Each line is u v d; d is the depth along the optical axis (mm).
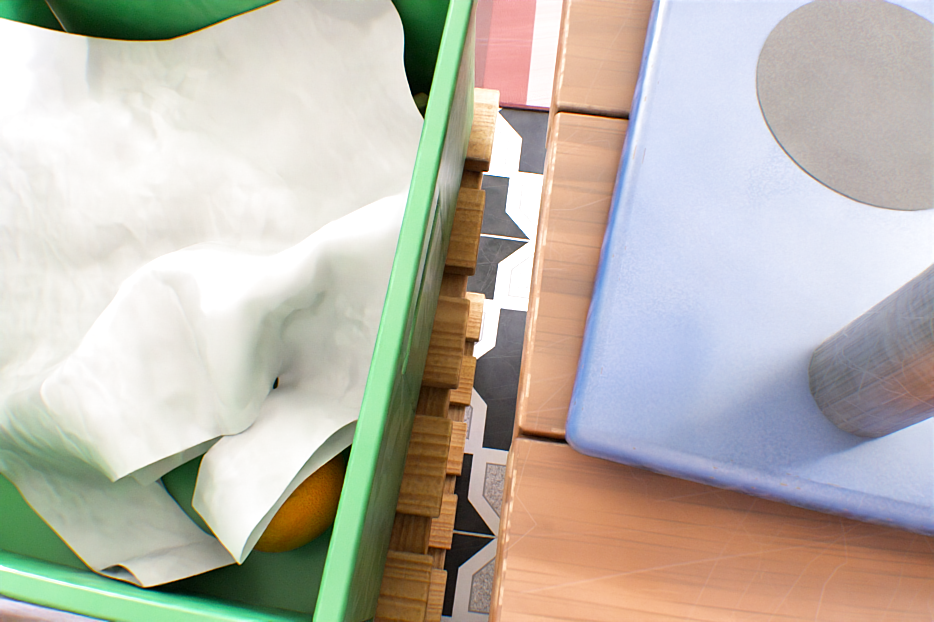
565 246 244
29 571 306
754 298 218
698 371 210
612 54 269
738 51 245
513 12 1224
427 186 363
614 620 208
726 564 214
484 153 552
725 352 212
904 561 214
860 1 253
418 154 370
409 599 453
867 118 238
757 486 203
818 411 207
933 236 225
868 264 222
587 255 243
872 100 240
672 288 218
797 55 245
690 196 228
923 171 232
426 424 487
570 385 229
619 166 239
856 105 239
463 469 993
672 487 220
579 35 271
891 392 177
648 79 242
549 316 236
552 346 233
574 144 256
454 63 385
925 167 232
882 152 234
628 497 219
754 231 225
